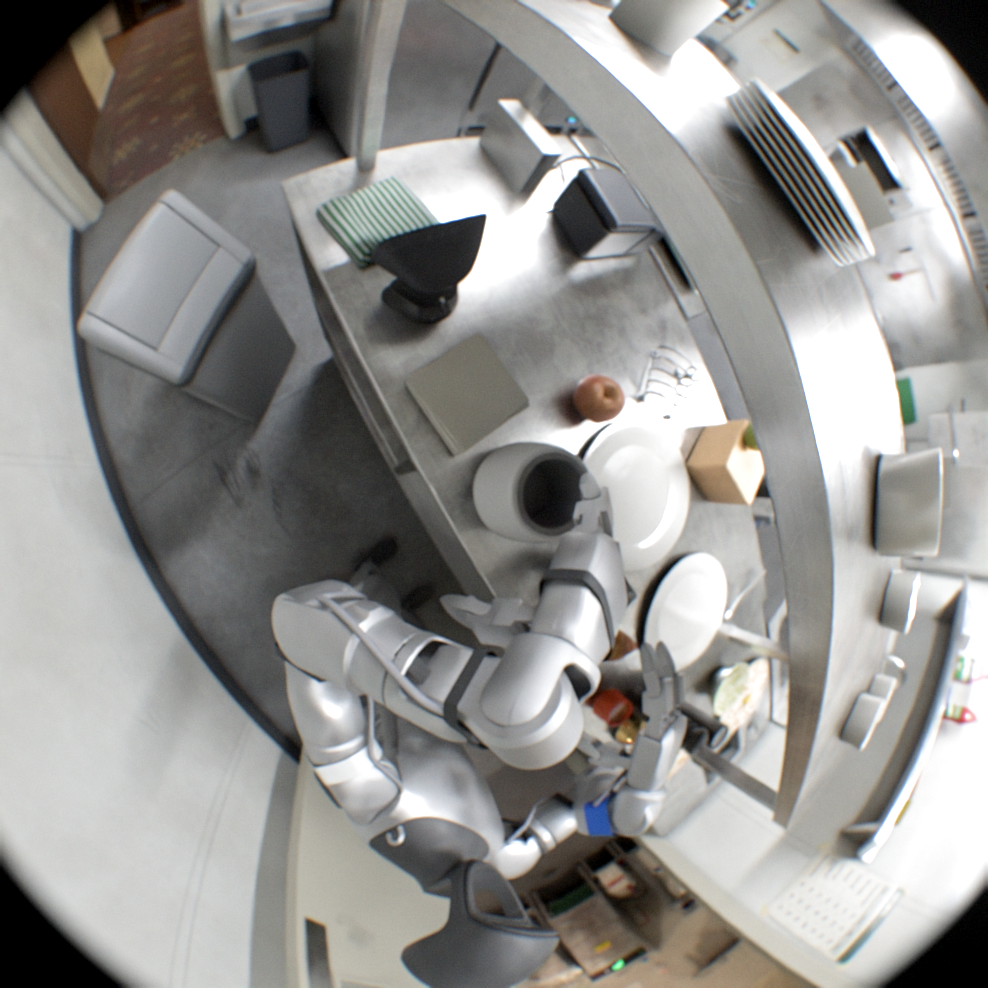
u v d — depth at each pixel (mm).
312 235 400
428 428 479
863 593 188
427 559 1375
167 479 985
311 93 890
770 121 99
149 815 293
